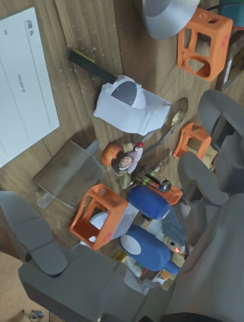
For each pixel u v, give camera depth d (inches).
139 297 4.12
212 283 3.44
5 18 5.81
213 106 6.45
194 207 7.11
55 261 4.38
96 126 11.37
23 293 105.94
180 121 17.00
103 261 4.58
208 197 7.17
